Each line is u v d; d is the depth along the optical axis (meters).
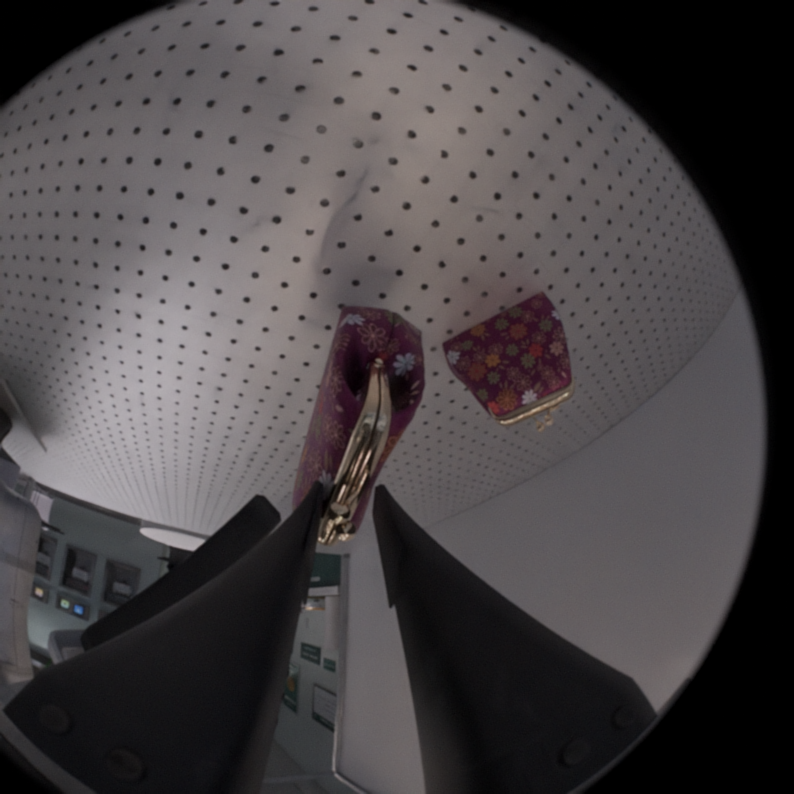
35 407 0.363
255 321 0.250
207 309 0.237
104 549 3.601
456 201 0.147
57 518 3.392
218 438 0.418
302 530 0.077
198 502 0.673
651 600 0.164
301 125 0.111
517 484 0.541
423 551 0.064
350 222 0.172
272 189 0.151
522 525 0.501
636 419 0.295
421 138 0.111
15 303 0.190
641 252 0.109
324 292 0.224
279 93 0.089
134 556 3.798
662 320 0.153
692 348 0.150
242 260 0.199
